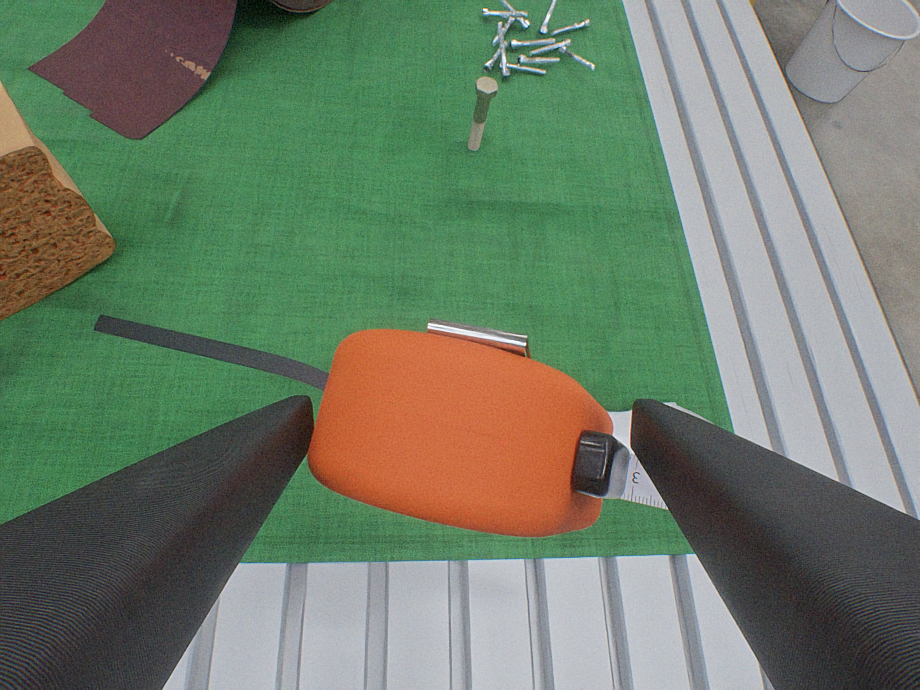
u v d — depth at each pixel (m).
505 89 0.436
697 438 0.090
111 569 0.055
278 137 0.384
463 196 0.382
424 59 0.439
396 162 0.388
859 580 0.052
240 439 0.090
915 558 0.055
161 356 0.304
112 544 0.058
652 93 0.460
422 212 0.371
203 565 0.069
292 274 0.338
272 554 0.268
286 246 0.346
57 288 0.310
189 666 0.245
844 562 0.055
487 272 0.357
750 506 0.068
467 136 0.408
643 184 0.410
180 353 0.306
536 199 0.390
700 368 0.346
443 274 0.352
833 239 0.413
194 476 0.076
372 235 0.358
